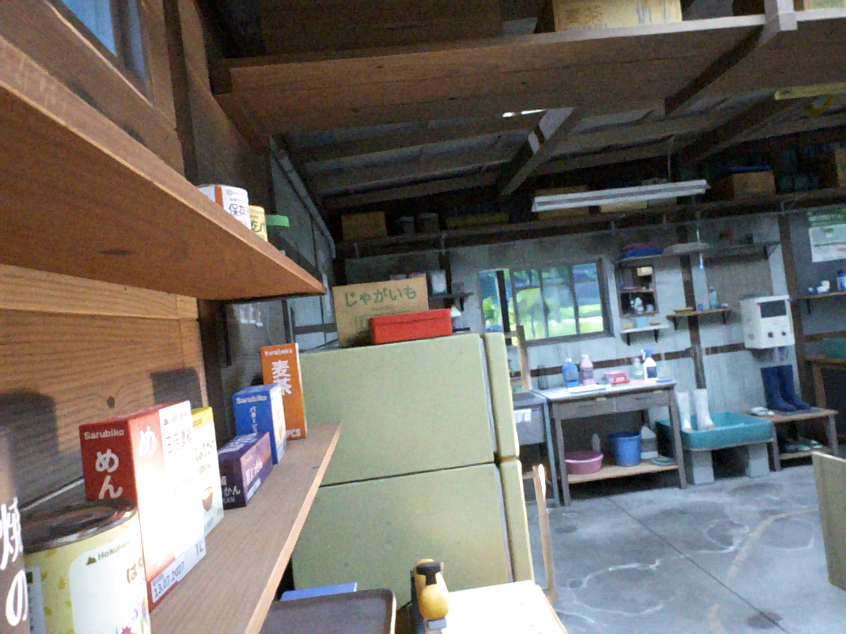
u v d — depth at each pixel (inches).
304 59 53.20
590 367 178.73
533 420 162.50
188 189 14.80
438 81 60.70
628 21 59.52
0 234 15.46
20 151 9.85
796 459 180.82
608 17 59.52
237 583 18.54
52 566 12.45
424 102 66.16
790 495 151.01
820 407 187.64
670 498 159.03
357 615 32.12
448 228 174.76
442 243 182.43
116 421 17.19
